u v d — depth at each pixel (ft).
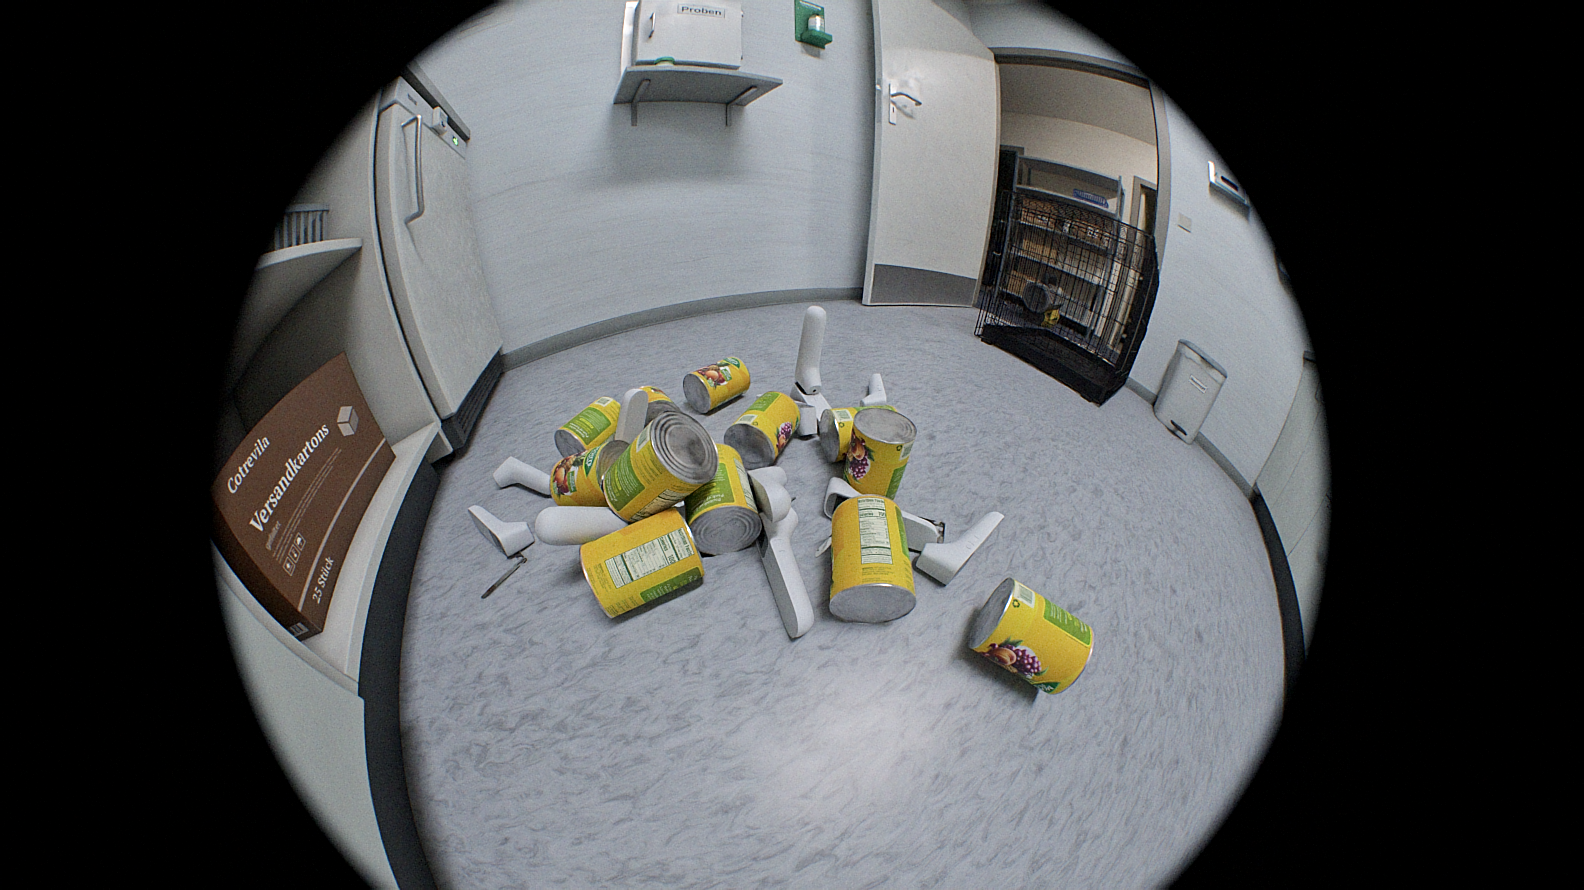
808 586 1.043
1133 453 1.733
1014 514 1.260
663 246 2.972
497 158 1.303
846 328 3.268
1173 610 0.731
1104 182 3.225
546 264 2.419
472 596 0.928
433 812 0.296
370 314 0.659
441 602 0.880
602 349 2.939
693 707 0.755
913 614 0.952
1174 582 0.835
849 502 1.019
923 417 1.856
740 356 2.548
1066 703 0.639
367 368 0.791
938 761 0.612
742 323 3.361
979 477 1.447
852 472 1.252
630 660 0.842
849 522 0.961
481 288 1.955
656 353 2.695
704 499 0.999
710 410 1.880
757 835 0.505
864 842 0.475
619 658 0.843
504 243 1.998
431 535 1.129
